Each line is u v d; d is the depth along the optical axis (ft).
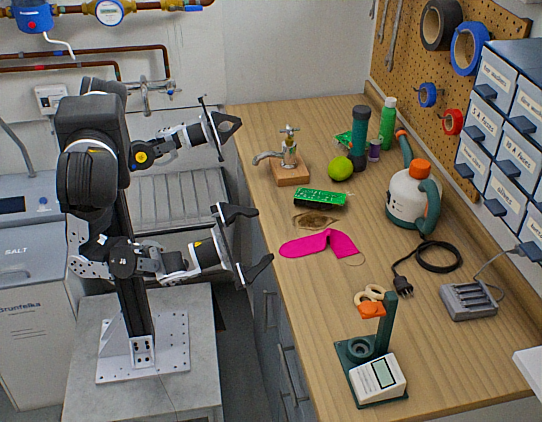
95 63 5.324
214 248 3.382
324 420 3.127
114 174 3.193
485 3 3.782
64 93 5.439
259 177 4.983
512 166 2.994
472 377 3.387
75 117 3.381
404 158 4.592
